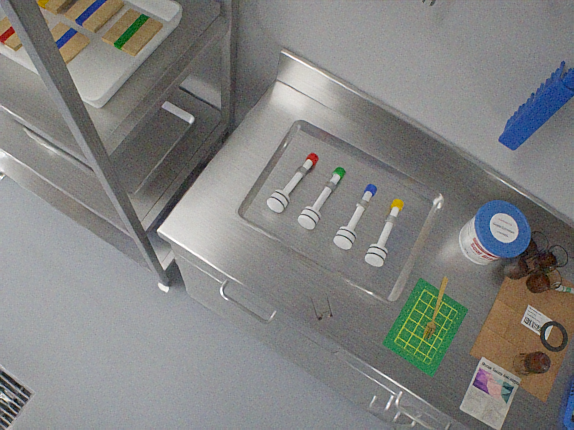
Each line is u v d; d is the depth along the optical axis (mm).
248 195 997
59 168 1334
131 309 1850
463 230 988
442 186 1040
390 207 1020
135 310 1849
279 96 1089
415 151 1033
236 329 1842
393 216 981
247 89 1245
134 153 1325
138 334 1825
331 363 1246
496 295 975
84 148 800
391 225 980
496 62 733
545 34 638
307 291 965
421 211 1020
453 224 1016
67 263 1891
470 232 945
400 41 818
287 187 992
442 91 861
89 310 1843
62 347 1800
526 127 726
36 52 548
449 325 952
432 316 956
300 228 999
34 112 893
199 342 1824
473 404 912
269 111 1076
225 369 1800
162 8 945
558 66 668
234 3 931
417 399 927
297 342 1269
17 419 1720
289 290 964
